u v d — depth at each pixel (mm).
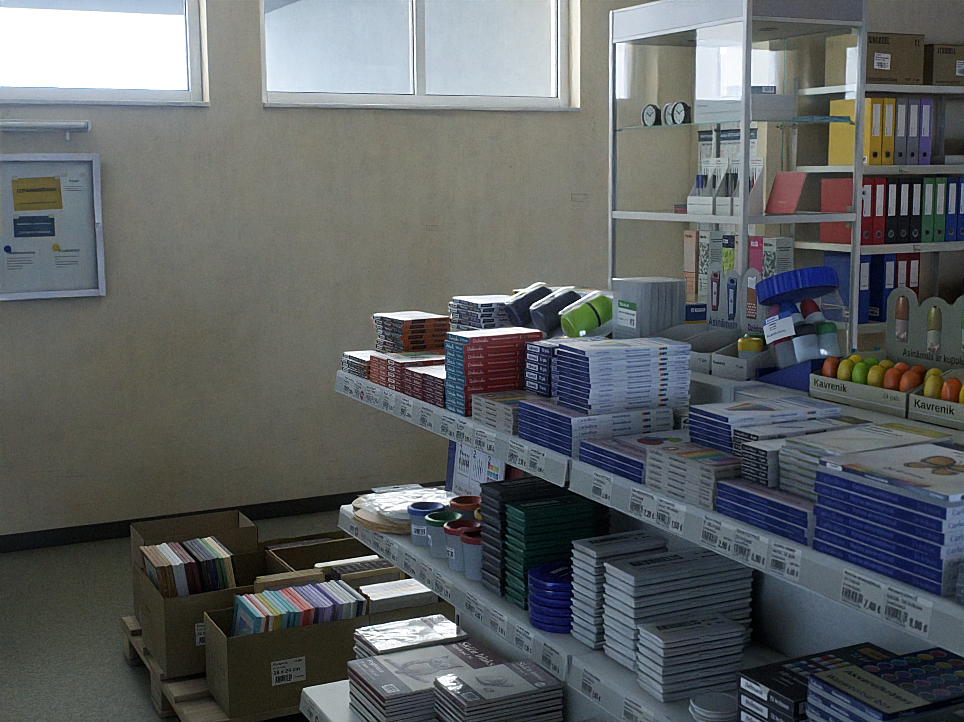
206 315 6001
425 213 6425
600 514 2286
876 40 6145
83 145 5667
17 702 4094
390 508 2624
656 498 1703
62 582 5299
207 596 3927
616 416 1943
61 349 5733
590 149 6795
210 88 5880
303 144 6105
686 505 1643
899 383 1808
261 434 6191
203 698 3807
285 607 3714
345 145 6197
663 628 1796
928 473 1355
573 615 2010
